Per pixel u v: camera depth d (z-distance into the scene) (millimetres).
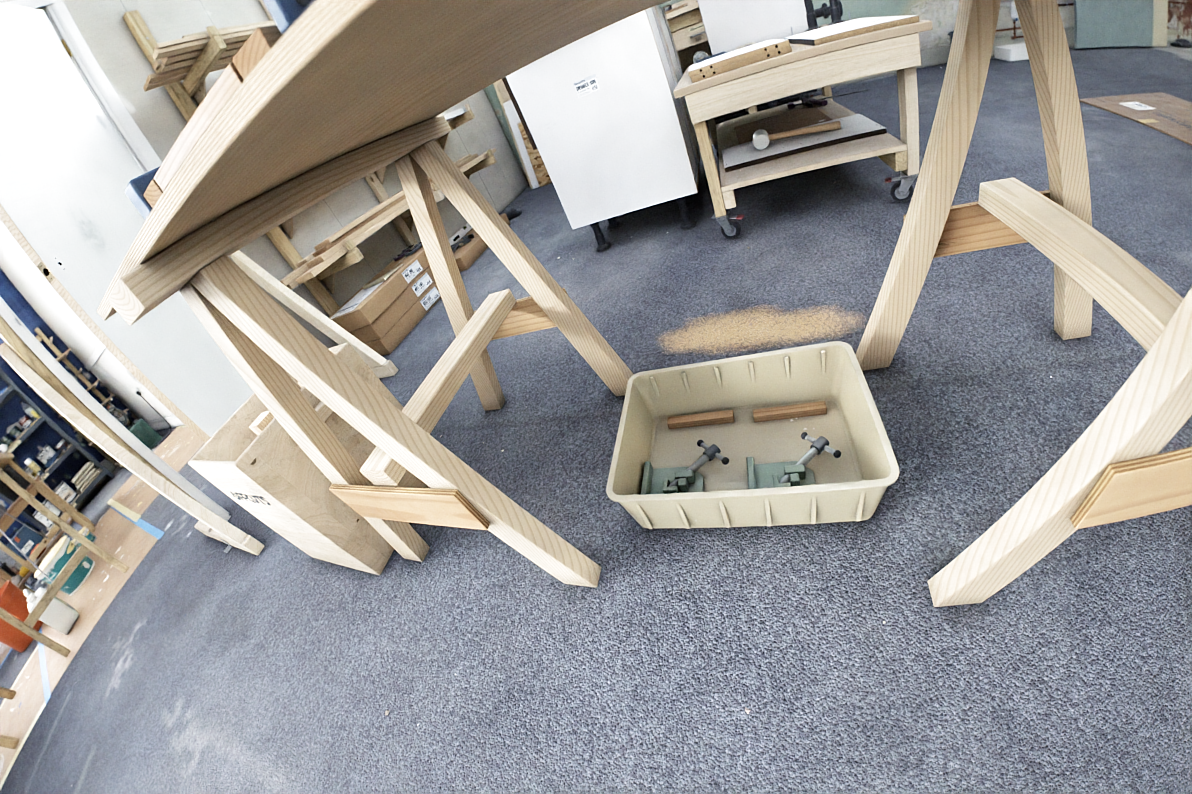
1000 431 558
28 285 2323
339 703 659
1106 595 331
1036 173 1004
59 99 821
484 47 345
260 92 178
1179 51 1274
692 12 2401
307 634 817
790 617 518
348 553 819
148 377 965
